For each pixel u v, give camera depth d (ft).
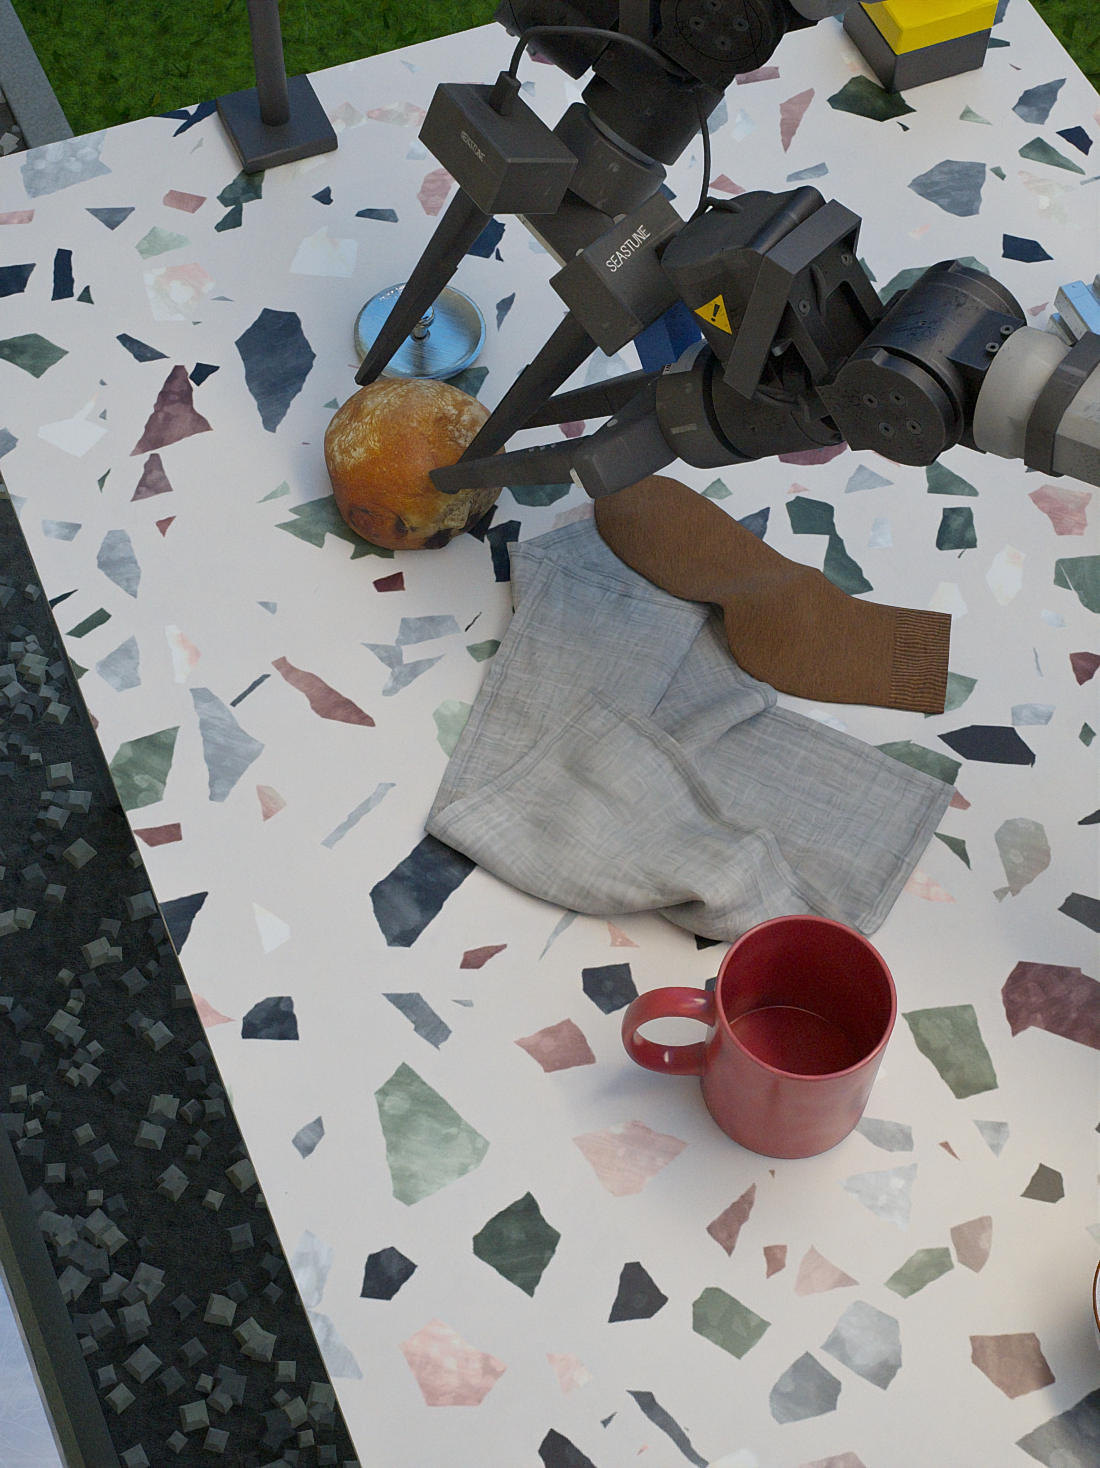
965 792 3.851
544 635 3.964
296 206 4.530
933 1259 3.427
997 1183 3.491
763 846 3.739
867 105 4.701
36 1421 2.355
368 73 4.728
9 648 6.854
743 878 3.661
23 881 6.449
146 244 4.471
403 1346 3.347
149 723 3.898
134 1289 5.828
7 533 7.091
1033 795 3.850
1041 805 3.840
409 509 3.989
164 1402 5.704
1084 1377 3.339
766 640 3.975
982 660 3.991
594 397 3.873
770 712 3.922
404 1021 3.616
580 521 4.130
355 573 4.068
